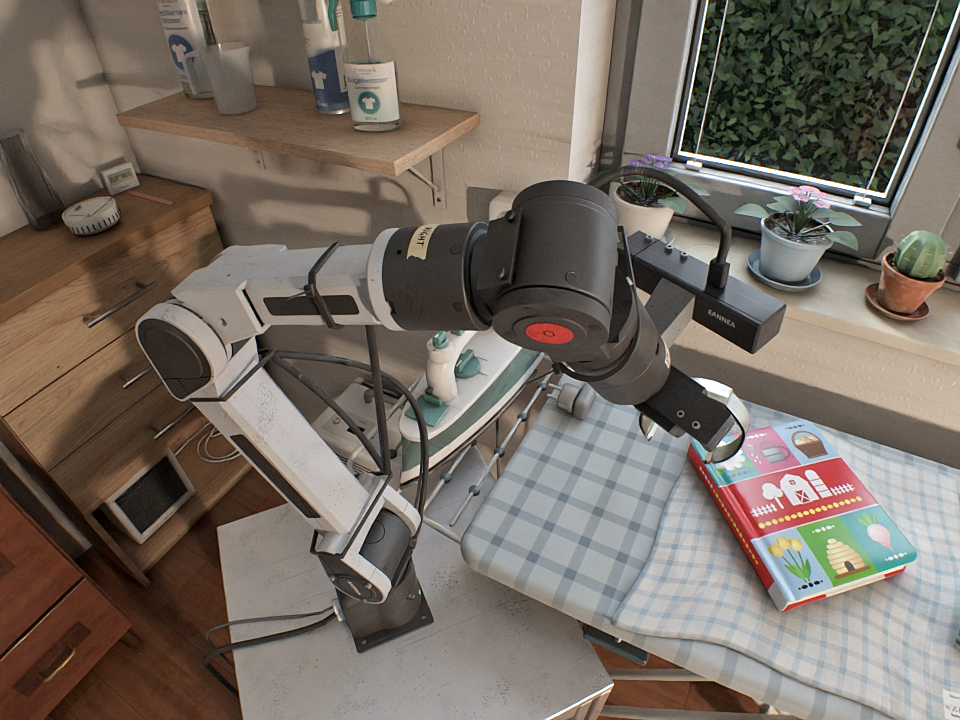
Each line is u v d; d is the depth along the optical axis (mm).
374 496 530
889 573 528
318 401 1600
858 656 474
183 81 912
